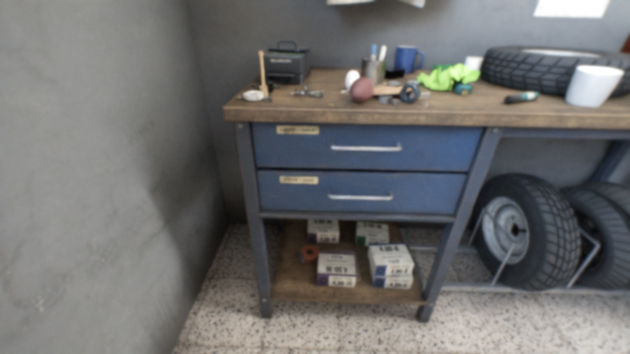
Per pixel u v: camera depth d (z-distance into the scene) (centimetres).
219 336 103.6
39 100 49.9
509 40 107.6
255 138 70.9
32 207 49.1
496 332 106.3
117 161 69.6
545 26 104.9
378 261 102.6
